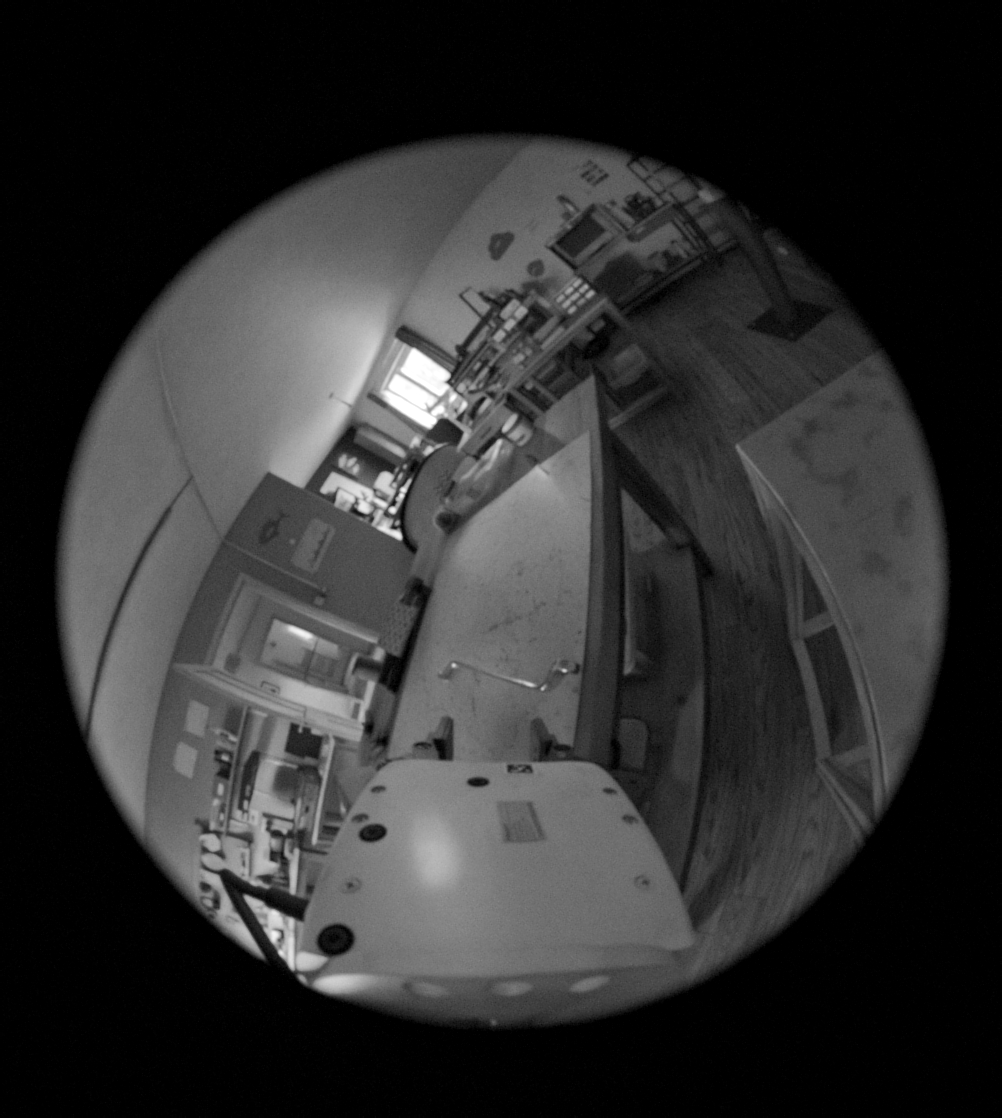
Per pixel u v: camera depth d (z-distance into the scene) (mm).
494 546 595
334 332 1888
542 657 353
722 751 687
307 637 7078
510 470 713
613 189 1176
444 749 144
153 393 522
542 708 315
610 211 1448
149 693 1138
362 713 4169
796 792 430
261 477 2335
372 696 898
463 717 430
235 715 1762
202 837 1063
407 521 2369
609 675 288
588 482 424
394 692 702
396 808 71
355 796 92
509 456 768
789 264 564
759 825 463
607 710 273
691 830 485
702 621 756
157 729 1202
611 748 353
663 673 774
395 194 798
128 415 438
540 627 380
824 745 374
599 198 1327
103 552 547
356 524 2987
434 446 4006
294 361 1627
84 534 395
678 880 417
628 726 629
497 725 361
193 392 790
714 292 1388
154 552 1009
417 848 54
